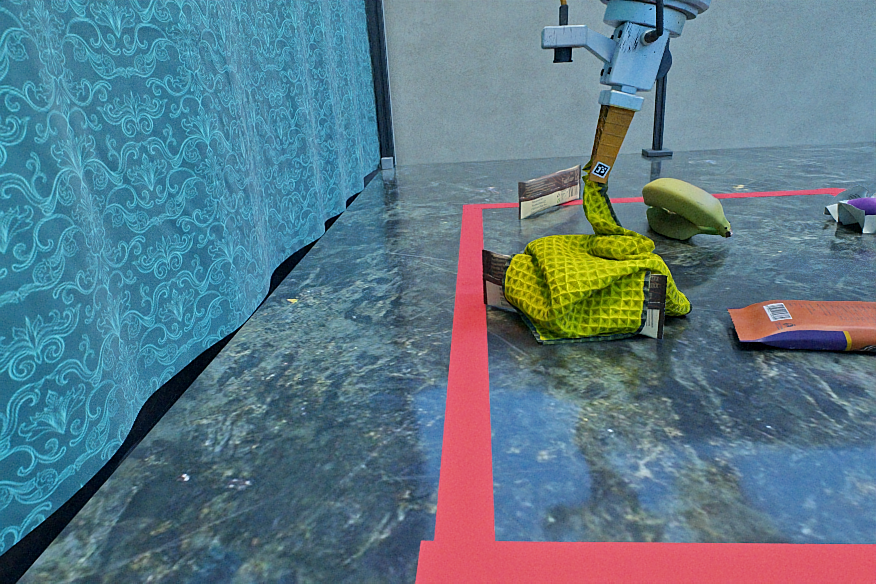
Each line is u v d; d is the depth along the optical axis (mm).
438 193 1225
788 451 390
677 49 2251
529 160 1550
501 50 2284
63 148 393
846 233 816
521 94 2335
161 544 345
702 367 498
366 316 642
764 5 2186
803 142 2342
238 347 588
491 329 593
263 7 784
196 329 573
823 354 507
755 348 524
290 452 421
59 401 380
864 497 347
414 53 2303
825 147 1472
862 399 441
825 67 2247
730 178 1196
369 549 332
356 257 845
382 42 1476
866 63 2235
